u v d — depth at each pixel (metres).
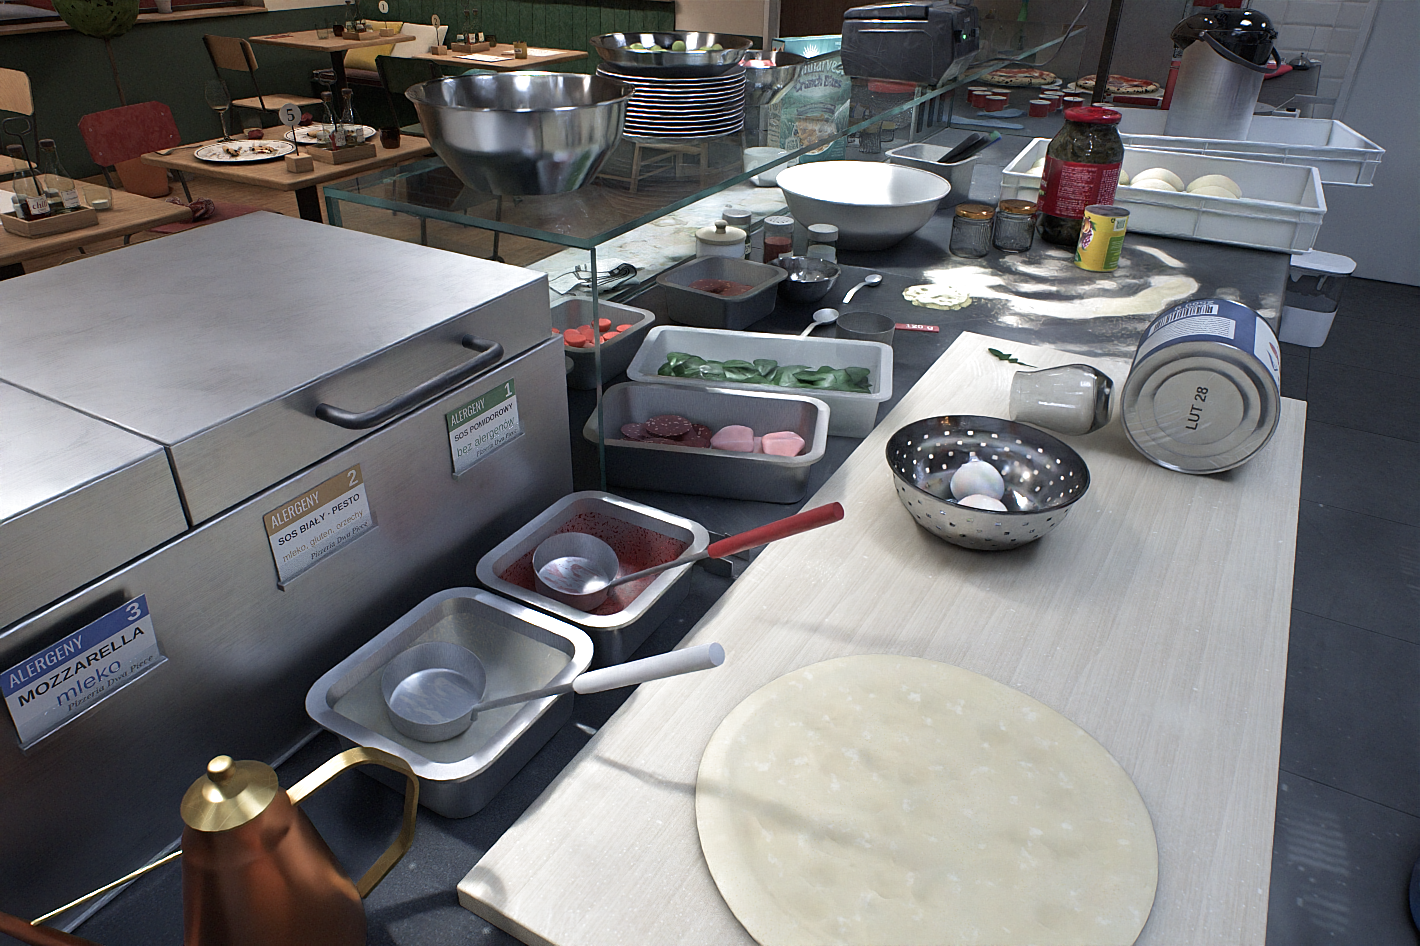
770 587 0.896
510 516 0.909
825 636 0.837
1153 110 2.681
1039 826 0.660
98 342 0.718
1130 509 1.022
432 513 0.810
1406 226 4.413
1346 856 1.771
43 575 0.542
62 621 0.555
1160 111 2.678
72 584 0.558
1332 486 2.918
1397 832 1.819
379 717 0.758
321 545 0.709
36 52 5.122
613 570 0.900
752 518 1.033
